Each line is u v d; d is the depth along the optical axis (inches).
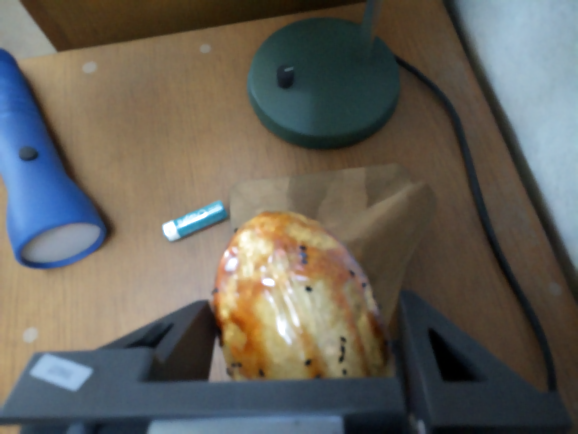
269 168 13.17
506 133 14.04
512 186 12.69
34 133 12.18
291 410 3.19
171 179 13.13
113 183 13.14
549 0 11.11
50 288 11.96
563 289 11.50
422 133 13.47
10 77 13.04
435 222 12.34
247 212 12.40
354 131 12.87
